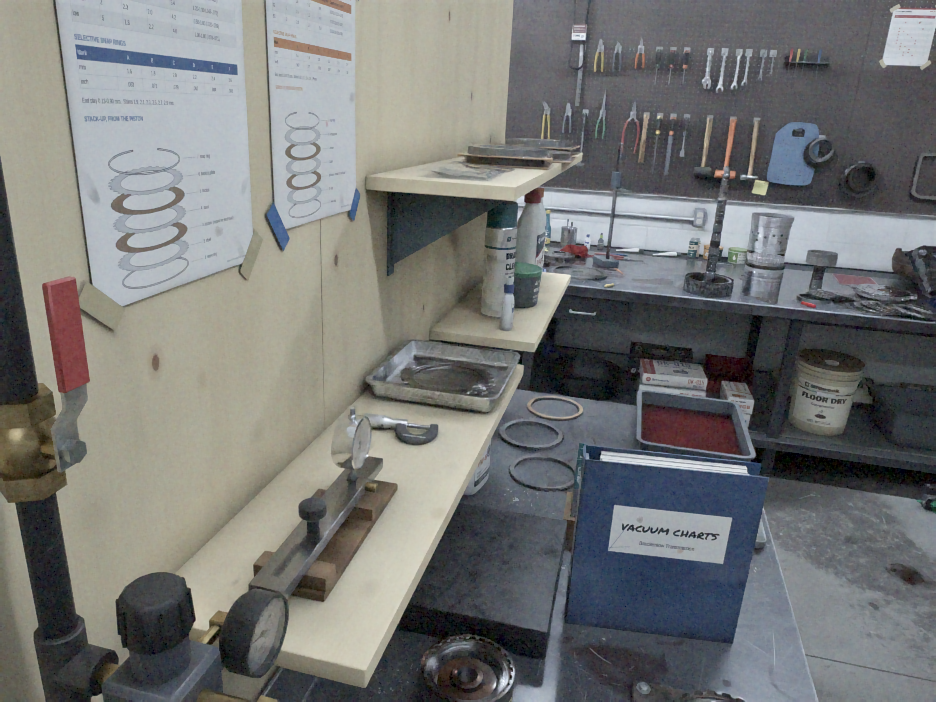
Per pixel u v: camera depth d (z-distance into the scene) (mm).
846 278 3776
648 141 4099
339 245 896
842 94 3775
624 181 4202
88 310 489
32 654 481
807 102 3829
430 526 721
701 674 1020
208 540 681
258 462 760
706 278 3320
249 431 733
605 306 3364
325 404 916
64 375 365
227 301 662
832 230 4012
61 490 488
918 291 3571
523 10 4054
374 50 927
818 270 3479
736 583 1047
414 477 815
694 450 1579
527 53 4120
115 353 524
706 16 3827
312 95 772
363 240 973
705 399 1877
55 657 431
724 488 1000
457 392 988
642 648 1065
